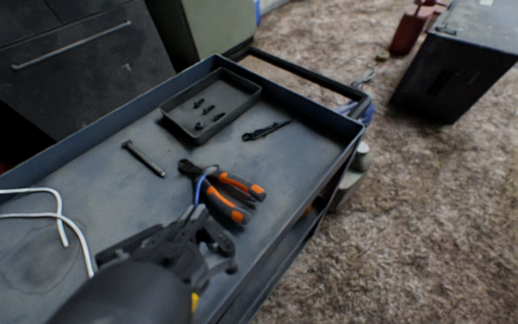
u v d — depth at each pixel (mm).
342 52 2064
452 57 1190
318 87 1770
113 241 327
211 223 213
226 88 532
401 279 937
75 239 333
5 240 340
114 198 372
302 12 2678
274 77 1895
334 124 418
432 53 1237
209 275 164
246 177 379
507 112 1468
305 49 2143
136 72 1436
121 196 373
